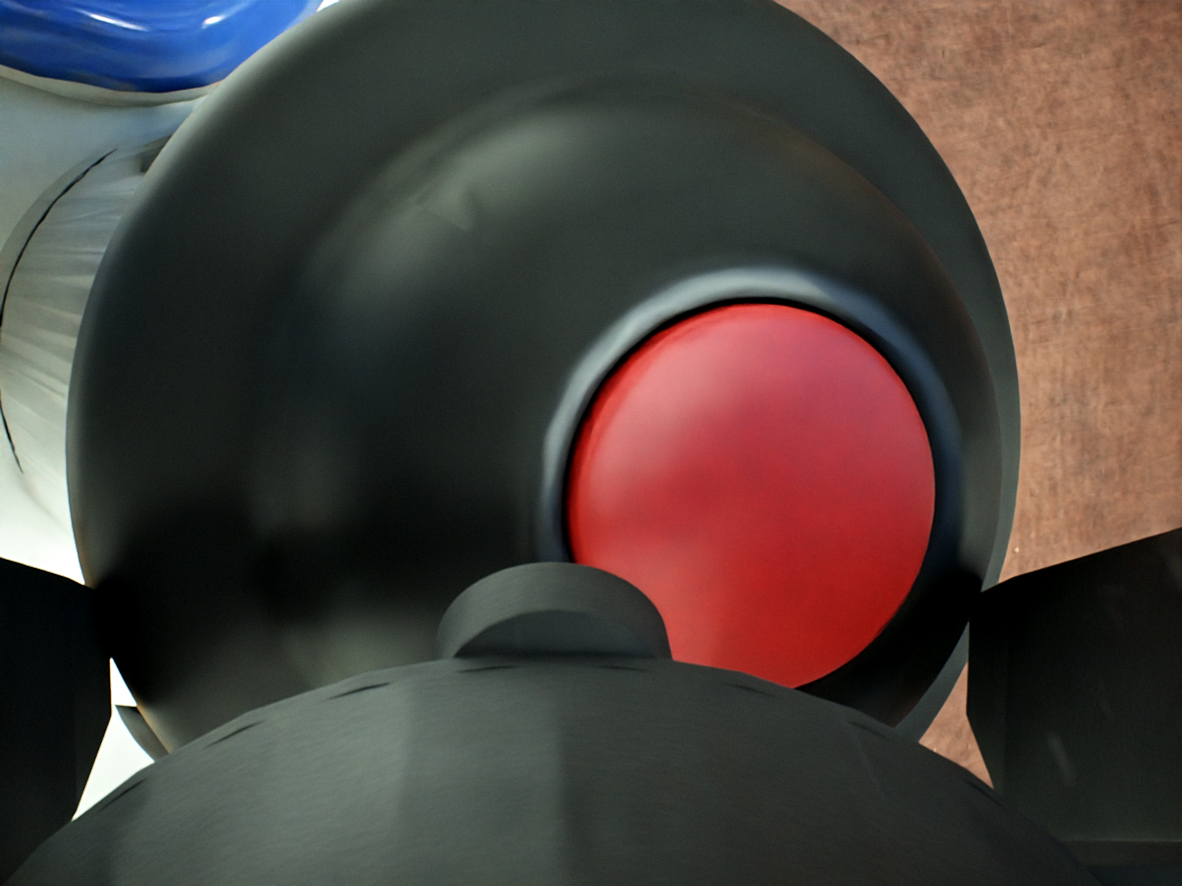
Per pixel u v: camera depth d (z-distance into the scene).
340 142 0.173
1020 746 0.169
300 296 0.169
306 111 0.174
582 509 0.151
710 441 0.153
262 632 0.173
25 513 0.364
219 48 0.345
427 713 0.077
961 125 1.411
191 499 0.172
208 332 0.172
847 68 0.191
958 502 0.161
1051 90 1.429
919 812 0.075
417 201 0.165
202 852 0.070
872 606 0.158
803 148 0.168
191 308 0.172
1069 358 1.451
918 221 0.189
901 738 0.084
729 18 0.185
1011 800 0.172
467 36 0.177
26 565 0.160
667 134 0.163
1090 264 1.450
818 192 0.162
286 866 0.066
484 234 0.158
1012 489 0.200
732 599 0.154
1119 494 1.473
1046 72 1.427
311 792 0.072
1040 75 1.426
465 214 0.160
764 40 0.186
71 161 0.361
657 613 0.093
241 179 0.173
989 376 0.172
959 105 1.409
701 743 0.074
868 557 0.157
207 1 0.341
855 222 0.162
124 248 0.176
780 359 0.154
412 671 0.083
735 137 0.165
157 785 0.080
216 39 0.343
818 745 0.078
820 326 0.155
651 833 0.066
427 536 0.155
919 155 0.193
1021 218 1.431
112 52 0.340
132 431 0.173
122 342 0.174
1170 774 0.144
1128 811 0.150
